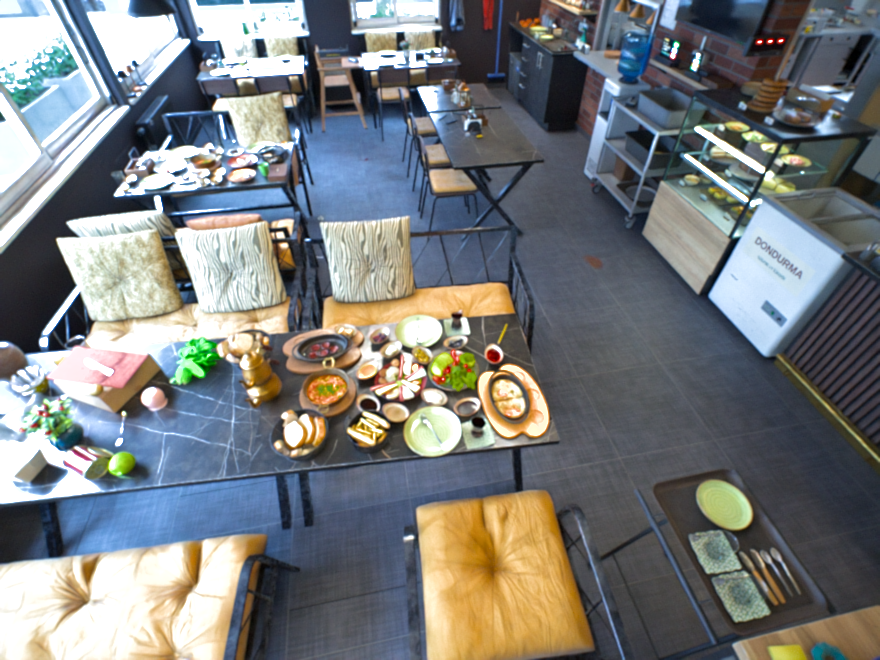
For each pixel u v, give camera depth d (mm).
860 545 2150
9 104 2790
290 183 3740
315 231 4129
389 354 2014
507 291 2787
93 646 1468
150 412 1818
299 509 2274
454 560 1655
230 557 1649
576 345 3094
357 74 6602
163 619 1543
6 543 2155
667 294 3485
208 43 5995
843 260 2383
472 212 4373
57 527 2102
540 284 3574
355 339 2086
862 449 2478
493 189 4709
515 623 1501
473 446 1695
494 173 4976
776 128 2660
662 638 1882
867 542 2159
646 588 2017
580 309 3360
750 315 3021
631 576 2052
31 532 2192
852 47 6344
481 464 2453
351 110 6401
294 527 2210
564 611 1519
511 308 2662
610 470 2427
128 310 2517
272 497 2319
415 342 2090
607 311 3344
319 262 3785
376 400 1829
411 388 1873
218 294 2540
